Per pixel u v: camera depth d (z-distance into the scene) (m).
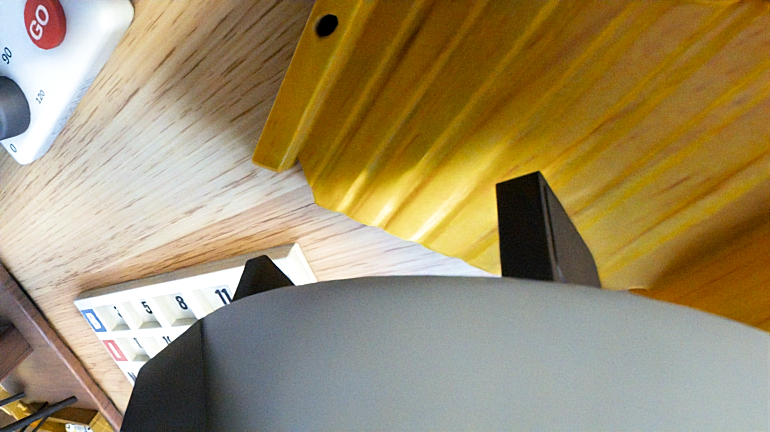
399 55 0.096
